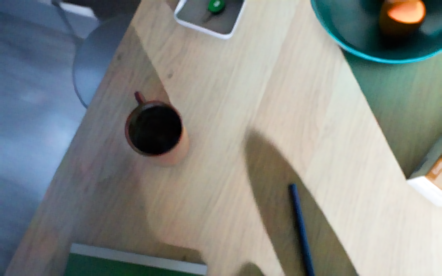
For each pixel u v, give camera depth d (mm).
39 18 1396
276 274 537
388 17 577
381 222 554
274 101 602
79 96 915
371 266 539
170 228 553
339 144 584
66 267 535
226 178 571
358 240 548
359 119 594
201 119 595
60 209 561
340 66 617
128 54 624
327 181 570
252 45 627
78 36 1455
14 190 1307
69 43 1448
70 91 1398
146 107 510
